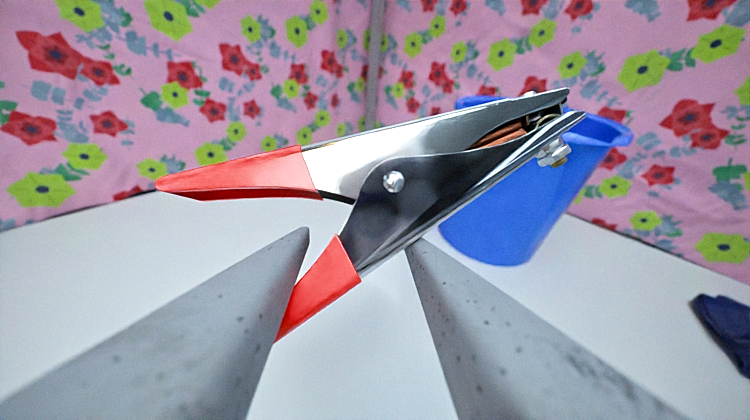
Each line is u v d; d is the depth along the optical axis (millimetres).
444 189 111
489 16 641
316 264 101
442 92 803
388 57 873
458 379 59
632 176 577
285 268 83
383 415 278
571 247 563
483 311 63
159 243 458
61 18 409
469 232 477
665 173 543
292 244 99
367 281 430
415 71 834
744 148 464
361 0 779
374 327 363
